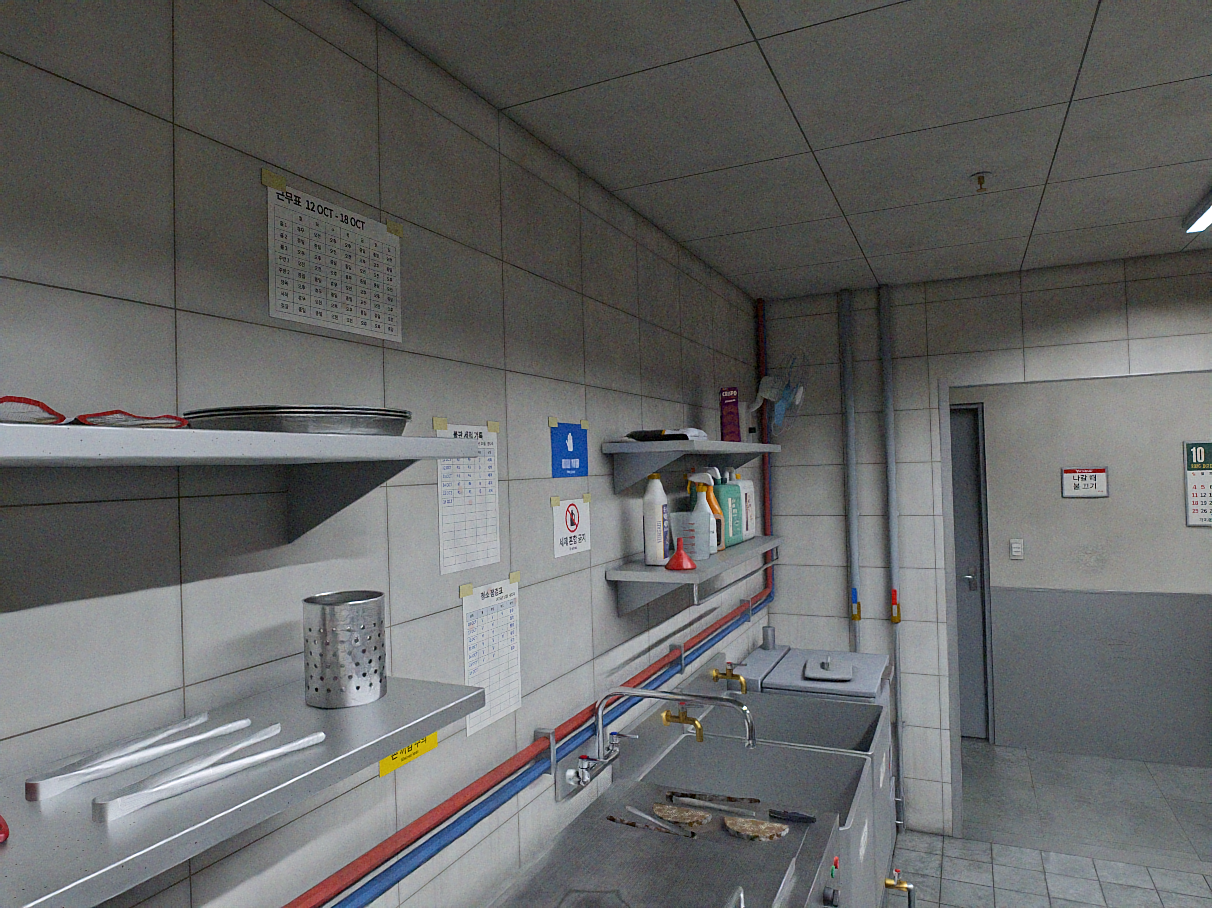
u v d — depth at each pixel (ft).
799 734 9.660
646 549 7.238
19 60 2.727
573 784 6.287
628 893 4.861
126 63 3.095
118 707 2.982
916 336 11.693
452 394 5.043
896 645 11.629
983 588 15.288
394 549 4.479
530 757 5.501
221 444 2.349
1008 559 14.953
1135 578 14.029
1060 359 10.852
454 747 4.925
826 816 6.041
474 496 5.220
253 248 3.646
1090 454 14.351
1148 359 10.389
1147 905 9.453
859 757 7.669
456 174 5.165
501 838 5.371
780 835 5.721
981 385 11.428
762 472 12.657
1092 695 14.318
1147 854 10.664
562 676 6.258
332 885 3.774
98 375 2.961
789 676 10.167
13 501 2.673
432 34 4.647
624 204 7.776
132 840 2.129
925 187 7.553
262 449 2.487
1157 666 13.870
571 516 6.488
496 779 5.096
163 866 2.122
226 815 2.312
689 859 5.263
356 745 2.853
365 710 3.276
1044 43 4.923
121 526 3.023
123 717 2.999
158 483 3.172
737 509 8.810
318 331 4.004
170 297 3.248
